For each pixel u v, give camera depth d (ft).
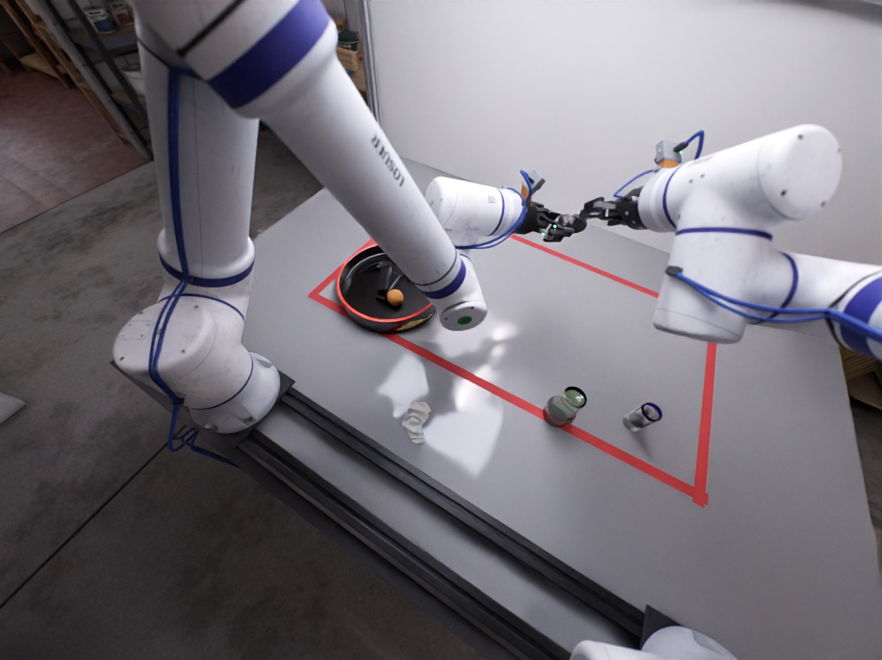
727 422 2.719
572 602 2.007
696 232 1.306
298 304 3.255
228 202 1.642
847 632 1.954
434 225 1.557
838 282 1.165
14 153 8.745
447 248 1.683
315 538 4.044
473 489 2.357
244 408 2.308
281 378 2.632
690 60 2.669
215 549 3.933
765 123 2.705
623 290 3.539
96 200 7.689
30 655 3.317
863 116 2.398
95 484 4.271
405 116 4.412
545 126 3.613
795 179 1.069
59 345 5.432
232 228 1.789
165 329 1.703
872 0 1.966
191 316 1.844
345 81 1.031
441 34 3.475
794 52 2.356
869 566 2.157
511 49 3.255
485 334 3.137
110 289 6.162
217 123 1.324
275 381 2.516
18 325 5.623
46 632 3.427
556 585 2.033
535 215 2.265
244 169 1.578
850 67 2.270
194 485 4.323
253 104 0.910
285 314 3.179
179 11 0.726
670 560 2.149
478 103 3.802
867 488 4.612
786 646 1.912
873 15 2.070
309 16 0.843
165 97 1.225
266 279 3.428
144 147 8.492
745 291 1.237
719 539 2.227
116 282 6.266
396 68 3.994
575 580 1.985
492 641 1.897
